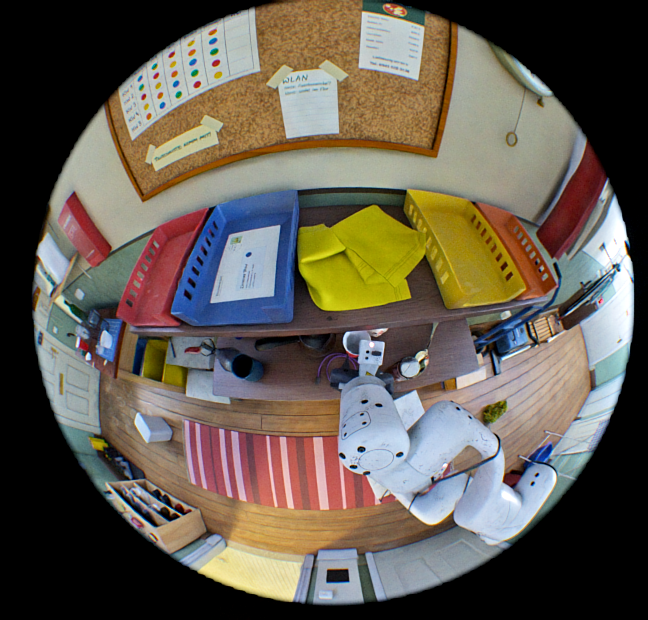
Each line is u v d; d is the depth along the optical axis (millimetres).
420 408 640
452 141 236
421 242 317
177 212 328
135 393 1095
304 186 346
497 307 266
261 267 301
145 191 233
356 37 70
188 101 117
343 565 335
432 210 382
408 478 136
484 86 93
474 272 298
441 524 578
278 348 633
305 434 1122
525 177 245
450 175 310
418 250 320
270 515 735
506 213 354
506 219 372
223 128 194
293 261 288
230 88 130
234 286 284
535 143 141
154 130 129
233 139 220
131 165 159
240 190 328
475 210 332
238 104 163
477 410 1113
